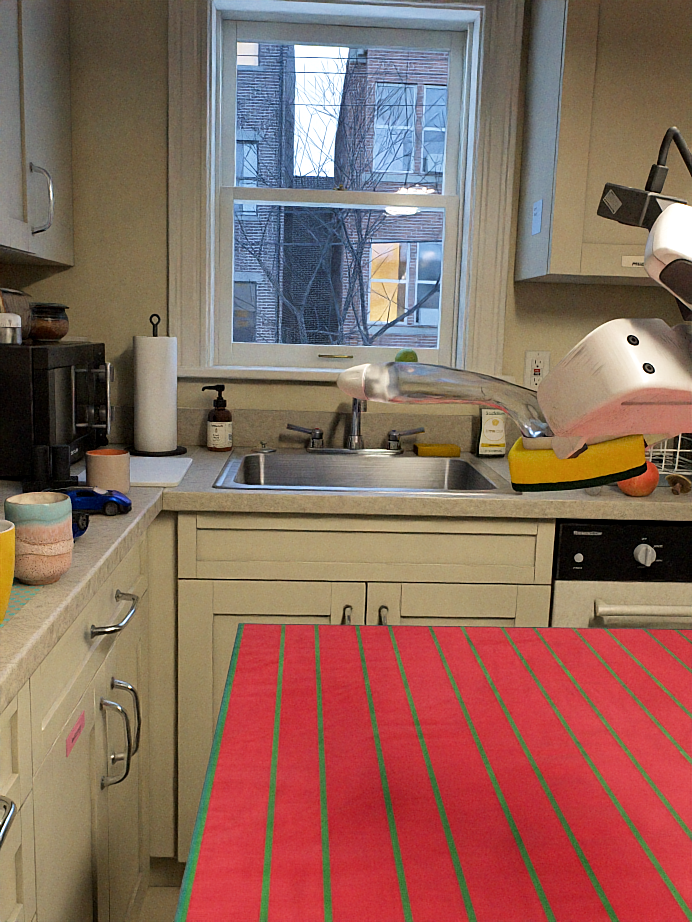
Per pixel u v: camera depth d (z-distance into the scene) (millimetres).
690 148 1875
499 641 1047
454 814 671
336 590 1698
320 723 817
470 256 2196
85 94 2098
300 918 548
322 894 572
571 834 649
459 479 2135
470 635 1065
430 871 600
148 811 1683
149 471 1779
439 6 2103
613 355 507
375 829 648
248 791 695
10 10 1622
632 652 1025
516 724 828
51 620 925
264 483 2130
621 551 1713
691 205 1895
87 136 2114
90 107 2103
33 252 1768
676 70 1847
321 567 1689
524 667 969
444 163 2321
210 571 1679
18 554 1009
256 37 2234
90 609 1211
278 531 1681
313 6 2114
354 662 968
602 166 1872
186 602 1687
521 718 841
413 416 2245
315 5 2107
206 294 2174
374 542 1693
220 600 1690
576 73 1830
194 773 1747
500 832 649
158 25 2080
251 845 623
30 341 1927
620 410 536
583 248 1892
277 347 2321
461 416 2251
